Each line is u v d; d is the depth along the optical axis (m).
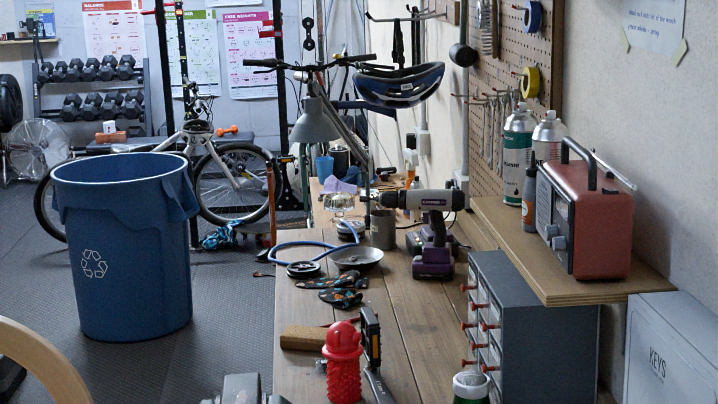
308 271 2.258
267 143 8.017
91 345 4.081
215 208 6.104
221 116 7.923
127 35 7.661
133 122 7.875
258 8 7.699
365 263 2.267
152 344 4.068
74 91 7.762
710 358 0.983
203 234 5.674
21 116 7.546
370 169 2.622
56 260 5.275
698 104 1.117
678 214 1.193
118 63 7.709
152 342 4.089
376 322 1.670
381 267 2.329
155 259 4.025
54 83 7.730
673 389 1.047
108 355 3.970
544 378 1.468
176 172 4.008
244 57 7.780
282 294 2.166
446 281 2.214
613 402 1.458
